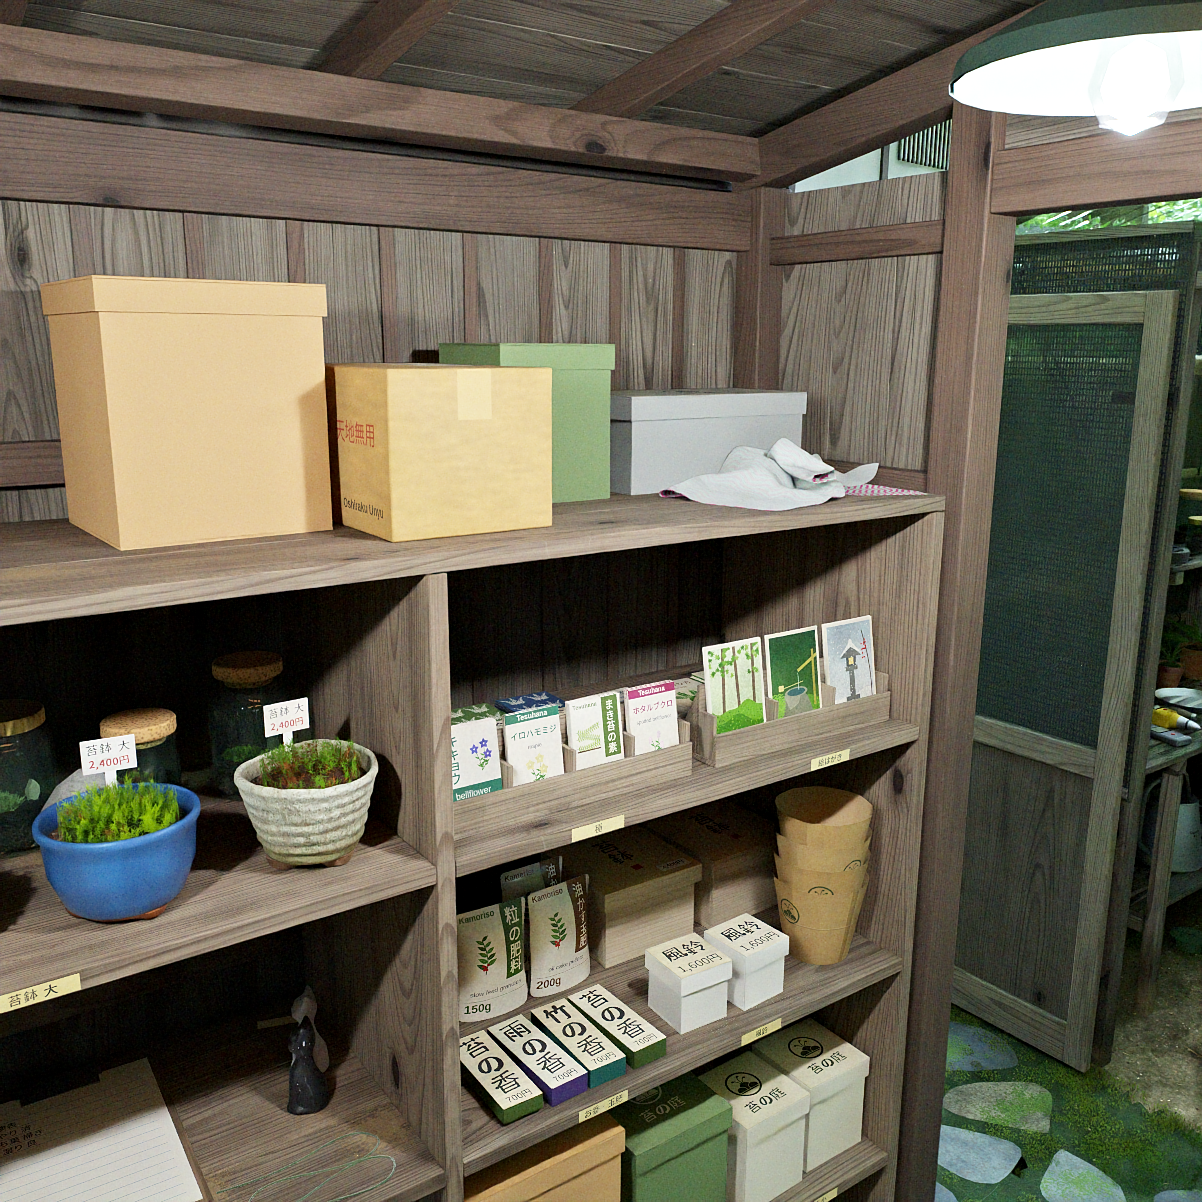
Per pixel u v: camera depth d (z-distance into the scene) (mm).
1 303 1269
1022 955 2934
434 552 1117
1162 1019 3091
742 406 1638
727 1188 1683
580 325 1727
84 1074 1416
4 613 897
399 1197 1237
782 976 1619
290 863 1155
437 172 1513
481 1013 1552
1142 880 3254
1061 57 805
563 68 1586
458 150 1754
